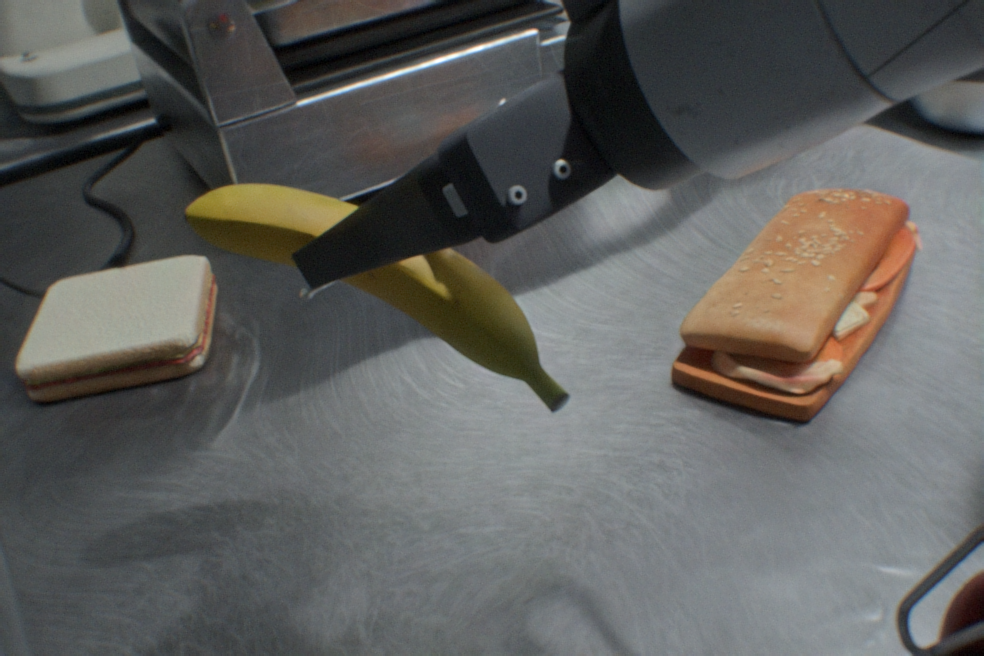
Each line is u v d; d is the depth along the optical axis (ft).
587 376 1.754
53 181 2.866
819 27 0.763
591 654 1.258
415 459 1.622
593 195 2.354
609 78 0.902
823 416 1.585
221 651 1.336
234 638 1.352
